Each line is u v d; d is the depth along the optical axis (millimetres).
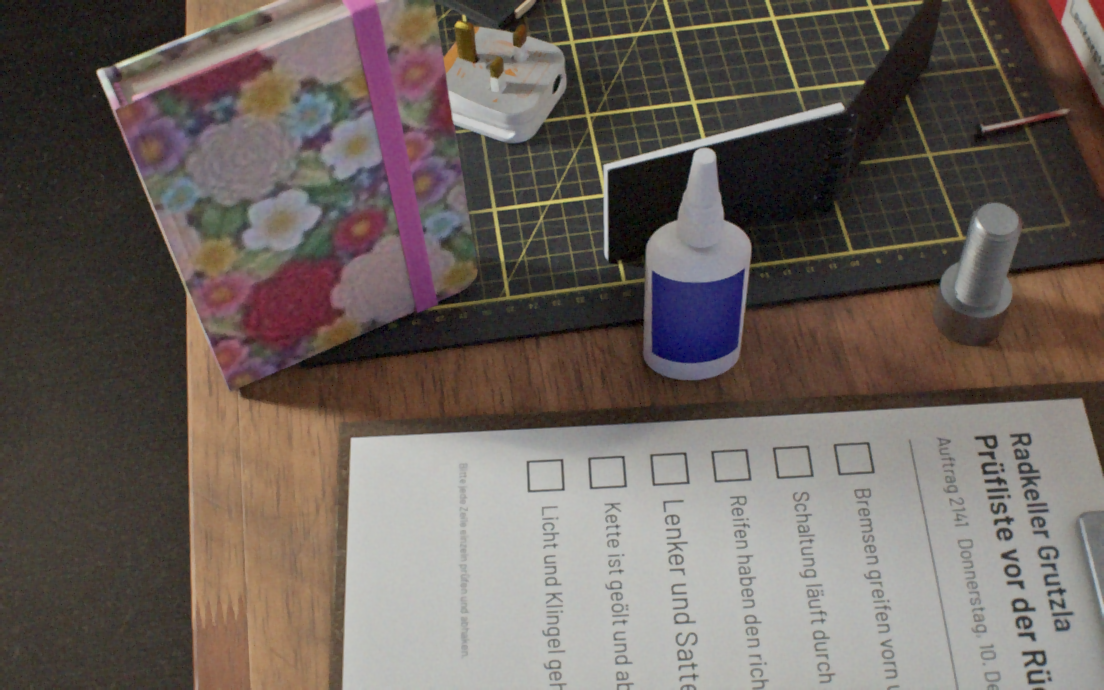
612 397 636
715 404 628
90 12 2018
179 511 1572
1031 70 733
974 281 619
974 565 580
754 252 673
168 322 1713
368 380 645
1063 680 551
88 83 1940
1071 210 681
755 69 738
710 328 609
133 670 1470
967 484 601
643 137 715
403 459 617
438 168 598
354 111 555
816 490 602
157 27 1995
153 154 525
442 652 568
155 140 521
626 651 566
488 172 706
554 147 713
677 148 632
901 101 720
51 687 1461
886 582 578
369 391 642
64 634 1494
